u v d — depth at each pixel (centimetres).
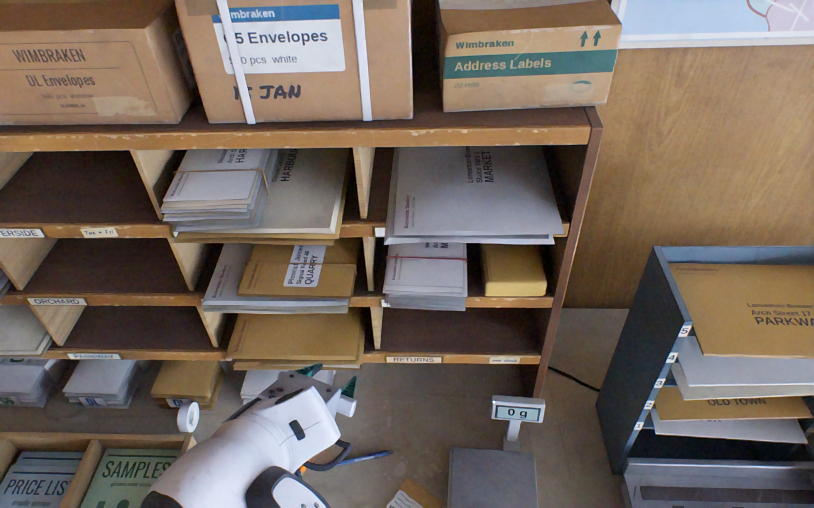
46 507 95.2
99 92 66.3
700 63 88.1
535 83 65.3
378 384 114.9
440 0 68.7
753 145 97.6
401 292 80.1
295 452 58.7
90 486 96.2
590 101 66.9
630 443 91.6
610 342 119.9
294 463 58.8
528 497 93.0
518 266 84.2
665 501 88.1
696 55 87.3
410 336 97.6
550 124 65.1
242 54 62.1
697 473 90.2
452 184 79.1
